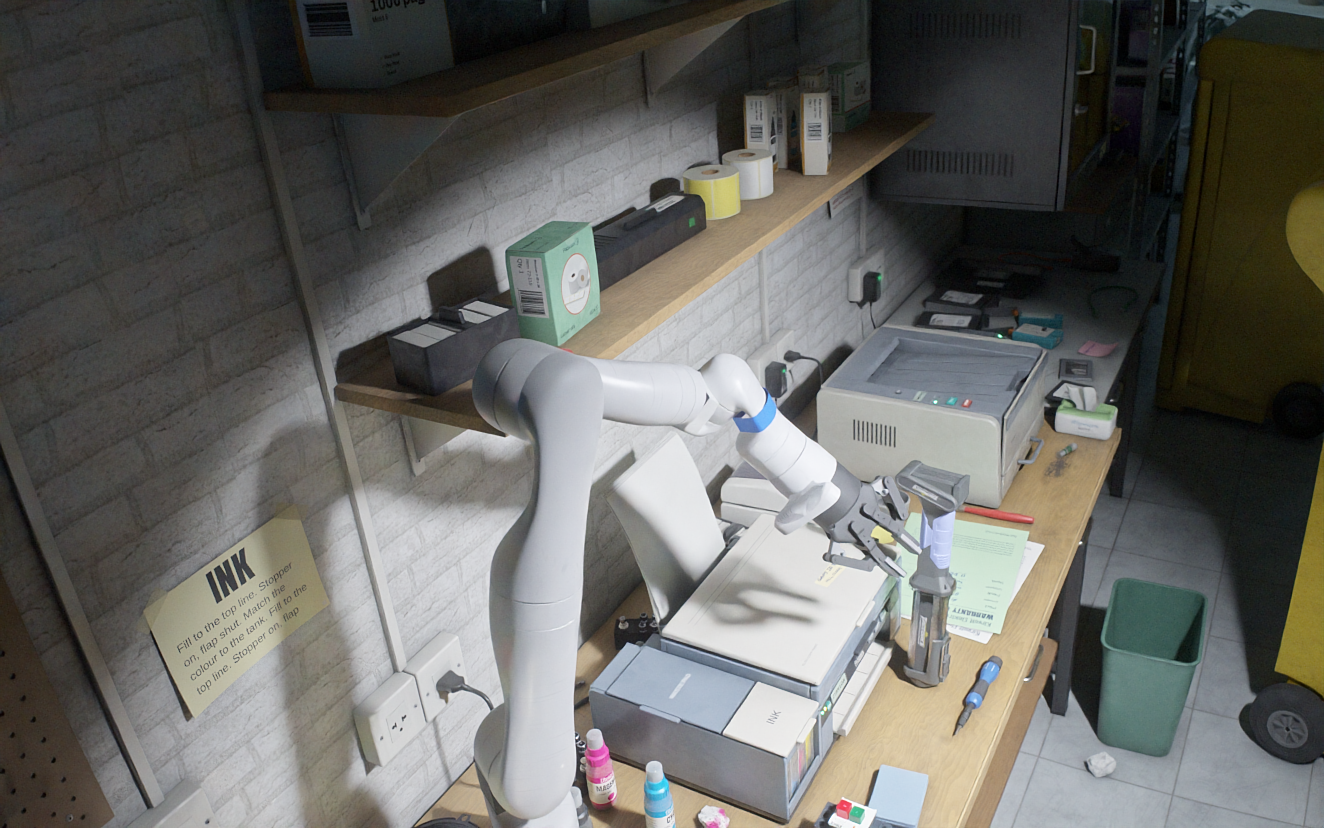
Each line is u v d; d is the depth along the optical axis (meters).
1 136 0.829
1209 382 3.690
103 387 0.956
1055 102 2.271
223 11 0.994
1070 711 2.546
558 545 0.993
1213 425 3.678
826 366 2.531
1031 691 2.340
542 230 1.249
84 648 0.967
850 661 1.513
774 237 1.553
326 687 1.266
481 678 1.533
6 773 0.892
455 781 1.520
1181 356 3.681
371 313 1.227
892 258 2.817
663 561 1.595
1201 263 3.510
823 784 1.439
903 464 2.038
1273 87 3.155
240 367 1.084
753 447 1.234
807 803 1.413
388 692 1.333
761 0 1.394
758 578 1.590
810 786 1.438
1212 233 3.462
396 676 1.358
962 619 1.712
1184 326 3.632
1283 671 2.281
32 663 0.908
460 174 1.318
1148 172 3.627
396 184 1.228
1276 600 2.822
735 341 2.076
